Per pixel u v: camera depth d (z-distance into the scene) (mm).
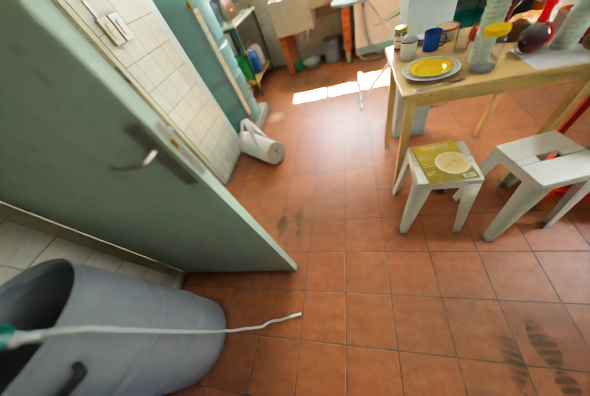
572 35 737
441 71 883
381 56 2772
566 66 723
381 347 955
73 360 550
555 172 795
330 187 1624
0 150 505
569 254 990
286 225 1508
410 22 1131
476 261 1069
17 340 442
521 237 1084
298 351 1026
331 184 1640
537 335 853
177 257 1174
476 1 2714
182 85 1534
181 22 1515
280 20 2622
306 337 1054
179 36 1554
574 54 746
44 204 727
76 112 403
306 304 1149
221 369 1062
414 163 993
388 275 1134
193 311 982
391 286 1097
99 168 543
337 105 2339
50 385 518
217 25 1766
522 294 944
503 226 998
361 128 1977
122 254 1085
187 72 1588
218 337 1087
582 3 683
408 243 1211
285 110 2575
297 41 3273
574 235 1031
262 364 1031
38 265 697
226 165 1985
